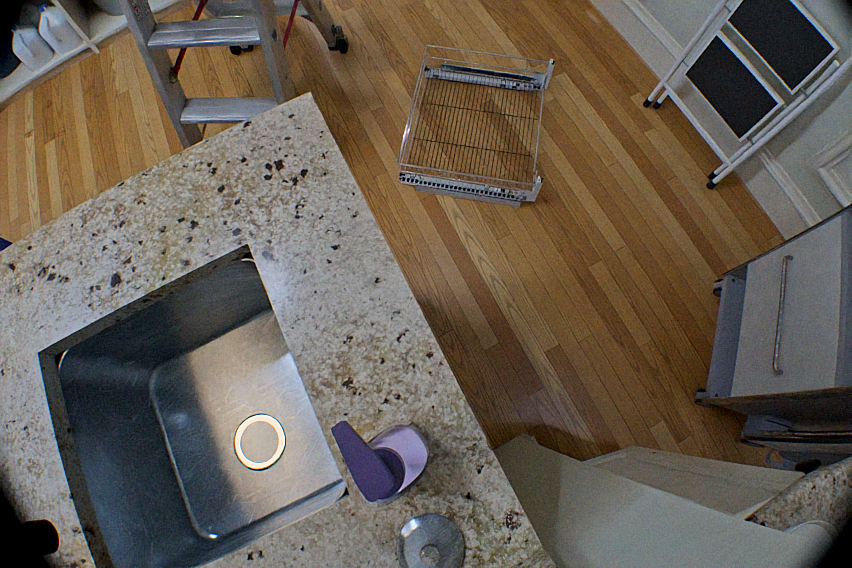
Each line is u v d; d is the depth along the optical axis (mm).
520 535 405
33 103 1758
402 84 1710
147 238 514
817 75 1109
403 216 1524
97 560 399
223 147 553
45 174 1624
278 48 1179
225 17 1479
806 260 955
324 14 1558
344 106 1681
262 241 509
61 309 486
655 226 1495
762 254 1145
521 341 1375
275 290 490
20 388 454
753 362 1046
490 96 1641
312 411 651
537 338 1378
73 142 1670
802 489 407
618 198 1532
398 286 488
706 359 1343
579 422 1293
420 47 1772
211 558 448
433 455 431
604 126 1632
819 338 836
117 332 533
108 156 1639
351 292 487
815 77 1119
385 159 1600
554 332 1383
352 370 459
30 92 1783
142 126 1680
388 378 456
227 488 615
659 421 1286
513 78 1693
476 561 398
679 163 1576
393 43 1782
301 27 1827
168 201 530
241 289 603
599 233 1490
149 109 1708
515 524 408
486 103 1673
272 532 423
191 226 518
